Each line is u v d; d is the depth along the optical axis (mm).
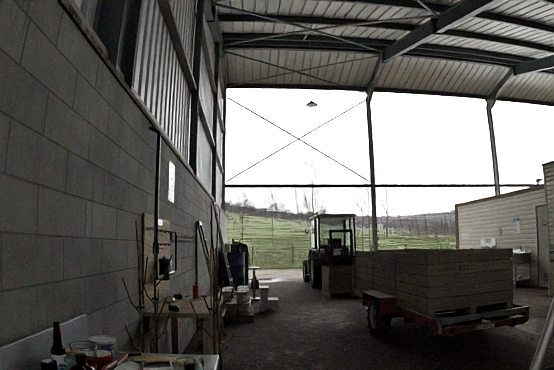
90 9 2377
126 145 2603
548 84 16156
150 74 4162
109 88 2222
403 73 15910
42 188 1443
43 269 1424
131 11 2951
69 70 1657
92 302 1927
